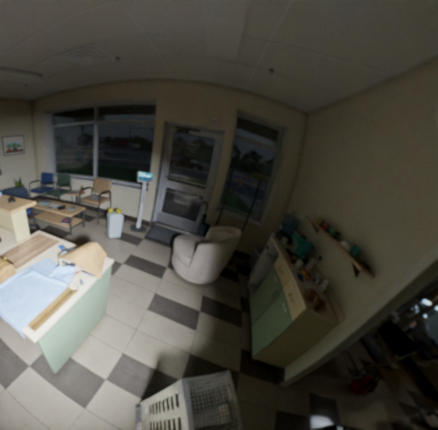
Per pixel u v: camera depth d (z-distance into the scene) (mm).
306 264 1032
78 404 1062
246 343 1322
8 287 1130
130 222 3745
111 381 1223
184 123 2266
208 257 1828
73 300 1066
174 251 2292
